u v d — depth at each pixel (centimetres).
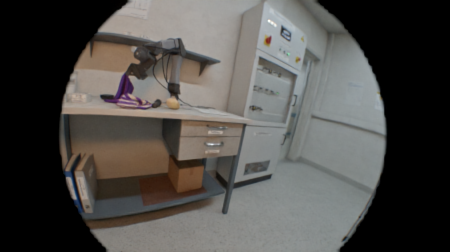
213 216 120.7
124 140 117.5
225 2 125.7
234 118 95.1
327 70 247.0
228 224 114.7
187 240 94.1
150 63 75.0
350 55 212.7
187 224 107.7
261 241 102.2
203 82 140.5
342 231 114.5
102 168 113.1
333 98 245.3
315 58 242.3
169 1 101.7
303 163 289.5
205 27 124.6
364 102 201.9
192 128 82.9
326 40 239.2
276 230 114.4
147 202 98.8
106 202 88.7
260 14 116.9
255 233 109.1
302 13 185.4
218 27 130.8
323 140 262.0
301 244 101.5
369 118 196.2
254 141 157.7
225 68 148.6
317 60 246.7
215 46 135.5
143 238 87.7
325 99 257.7
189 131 82.5
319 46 230.6
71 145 94.7
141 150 127.8
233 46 145.5
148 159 133.7
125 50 98.4
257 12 119.8
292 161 291.0
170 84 100.9
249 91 133.0
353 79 214.1
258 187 177.3
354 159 216.2
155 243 86.4
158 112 68.6
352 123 215.8
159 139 134.0
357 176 210.4
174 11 106.8
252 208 138.3
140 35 92.6
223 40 137.8
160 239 90.3
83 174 69.1
